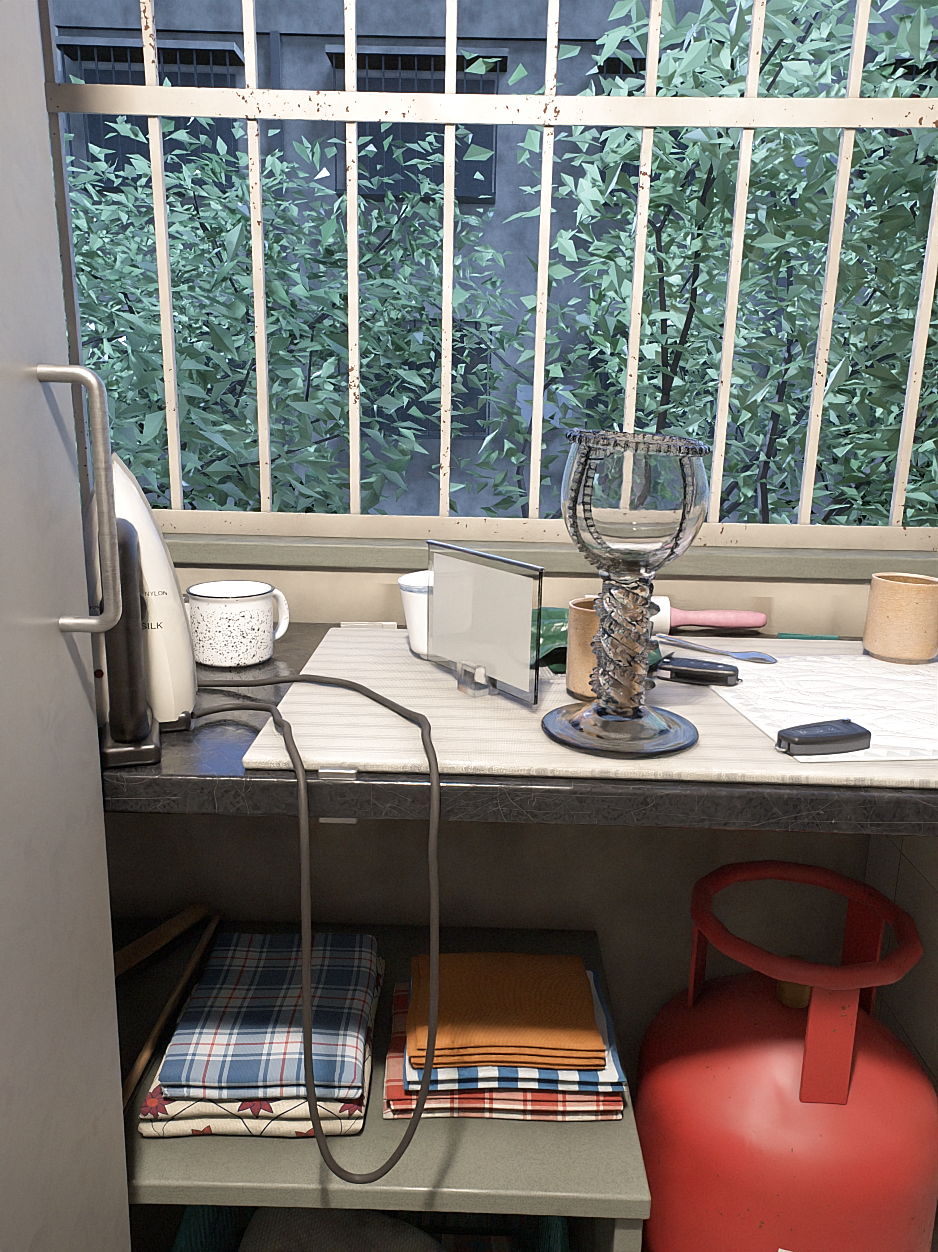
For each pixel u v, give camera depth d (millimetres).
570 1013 997
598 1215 880
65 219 1146
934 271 1141
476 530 1219
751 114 1100
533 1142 934
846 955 1084
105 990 725
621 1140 939
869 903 1037
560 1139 939
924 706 883
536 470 1205
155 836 1281
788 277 4890
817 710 864
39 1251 632
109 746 729
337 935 1146
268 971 1073
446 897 1294
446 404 1187
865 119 1100
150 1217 1351
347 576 1192
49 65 1107
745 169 1118
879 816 718
